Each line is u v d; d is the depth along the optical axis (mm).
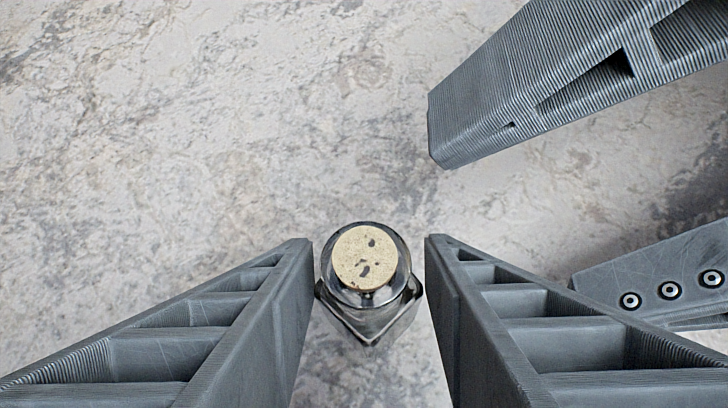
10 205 170
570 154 169
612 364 61
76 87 186
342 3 196
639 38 56
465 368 72
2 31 197
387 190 166
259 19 195
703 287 98
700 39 57
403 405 142
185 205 167
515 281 82
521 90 64
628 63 60
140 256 161
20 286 159
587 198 163
